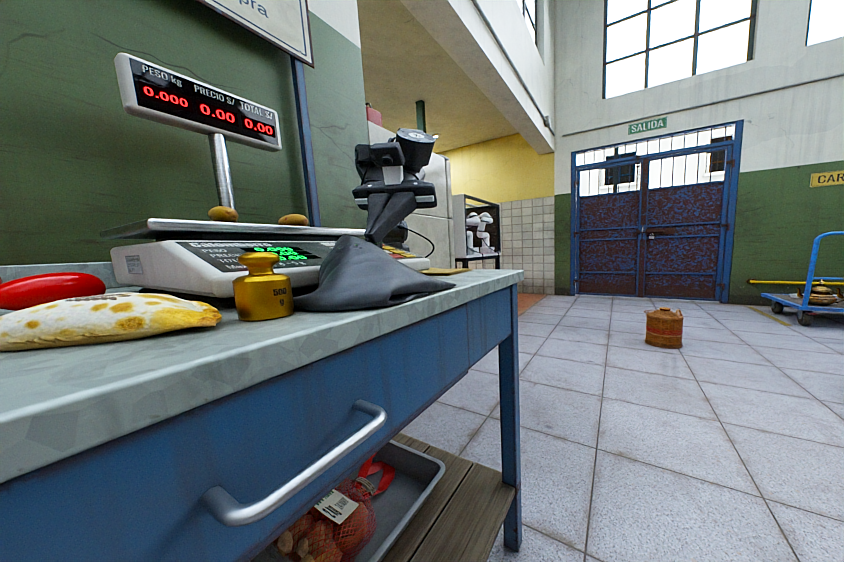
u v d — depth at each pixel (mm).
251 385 157
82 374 124
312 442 200
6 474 94
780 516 734
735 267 3099
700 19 3029
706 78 3003
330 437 213
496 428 1129
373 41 2190
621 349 1924
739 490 814
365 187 410
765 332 2174
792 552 649
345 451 179
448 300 337
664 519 736
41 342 159
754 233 2986
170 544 137
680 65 3160
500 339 539
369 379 245
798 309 2345
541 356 1849
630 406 1250
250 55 690
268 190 733
